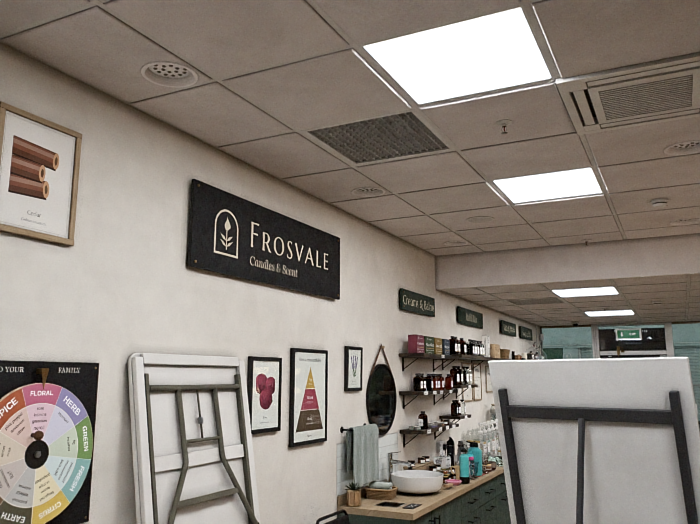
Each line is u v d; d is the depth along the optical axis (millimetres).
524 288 6180
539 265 5822
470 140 3208
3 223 2219
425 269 6005
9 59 2306
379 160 3525
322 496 4012
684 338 16923
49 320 2368
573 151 3365
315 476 3956
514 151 3365
